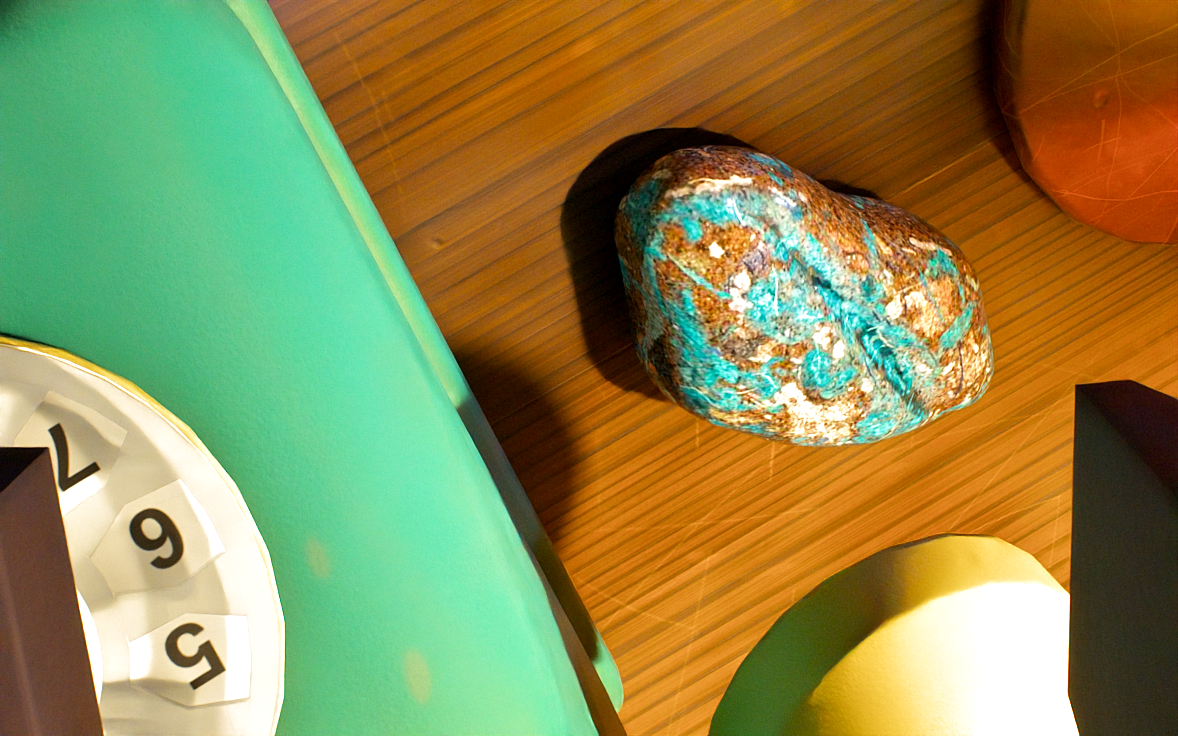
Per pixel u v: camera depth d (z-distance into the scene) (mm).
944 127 456
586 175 424
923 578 370
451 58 397
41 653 70
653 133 425
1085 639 72
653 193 416
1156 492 63
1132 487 65
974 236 477
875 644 364
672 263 416
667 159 418
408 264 417
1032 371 508
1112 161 462
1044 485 531
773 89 432
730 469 483
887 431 456
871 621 366
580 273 436
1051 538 543
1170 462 64
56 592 72
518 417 449
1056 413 519
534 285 433
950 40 445
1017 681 364
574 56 408
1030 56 442
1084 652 72
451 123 404
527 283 432
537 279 432
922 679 362
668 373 434
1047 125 453
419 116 401
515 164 415
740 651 516
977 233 477
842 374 438
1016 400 511
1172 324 520
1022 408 513
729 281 418
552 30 403
